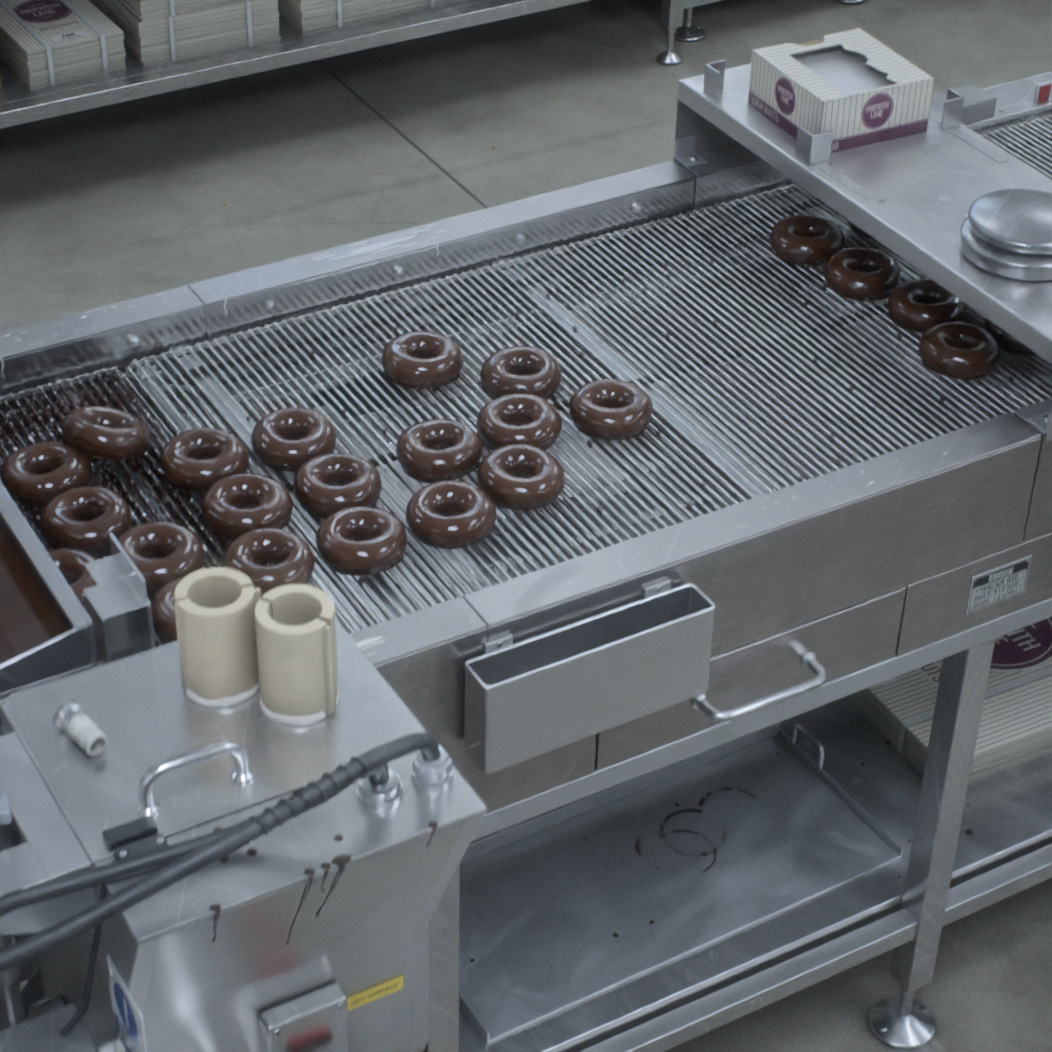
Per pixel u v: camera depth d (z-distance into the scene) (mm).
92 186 4808
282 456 2363
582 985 2681
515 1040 2615
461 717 2151
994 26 5570
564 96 5206
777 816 2922
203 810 1719
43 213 4707
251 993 1854
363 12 4928
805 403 2503
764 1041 2920
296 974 1870
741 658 2321
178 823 1707
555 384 2493
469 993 2668
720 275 2732
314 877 1670
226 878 1661
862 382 2778
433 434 2399
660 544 2208
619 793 2937
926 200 2569
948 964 3035
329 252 2671
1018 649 3135
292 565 2197
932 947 2841
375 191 4811
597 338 2609
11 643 1914
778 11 5623
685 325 2640
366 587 2219
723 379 2731
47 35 4653
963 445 2359
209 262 4551
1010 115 3080
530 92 5220
